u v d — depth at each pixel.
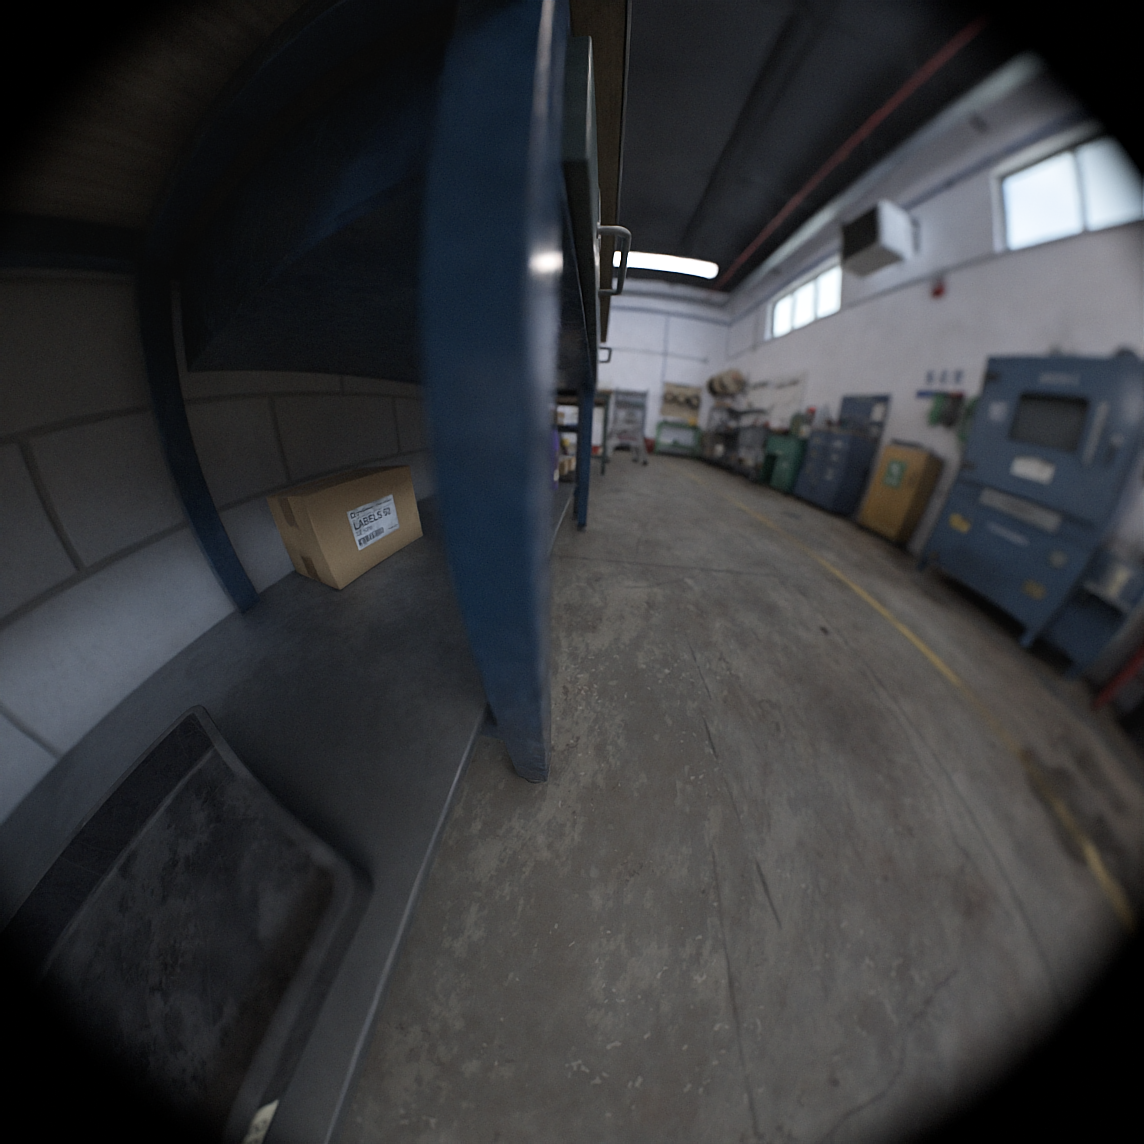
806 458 2.270
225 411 0.210
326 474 0.472
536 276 0.055
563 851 0.214
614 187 0.154
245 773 0.071
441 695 0.212
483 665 0.147
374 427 0.592
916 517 1.111
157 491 0.128
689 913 0.130
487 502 0.094
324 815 0.095
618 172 0.129
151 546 0.126
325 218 0.058
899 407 1.159
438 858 0.188
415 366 0.438
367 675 0.216
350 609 0.304
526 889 0.170
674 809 0.255
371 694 0.198
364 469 0.462
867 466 1.624
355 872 0.064
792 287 2.086
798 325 2.240
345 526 0.339
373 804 0.115
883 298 0.888
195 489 0.165
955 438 0.687
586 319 0.296
